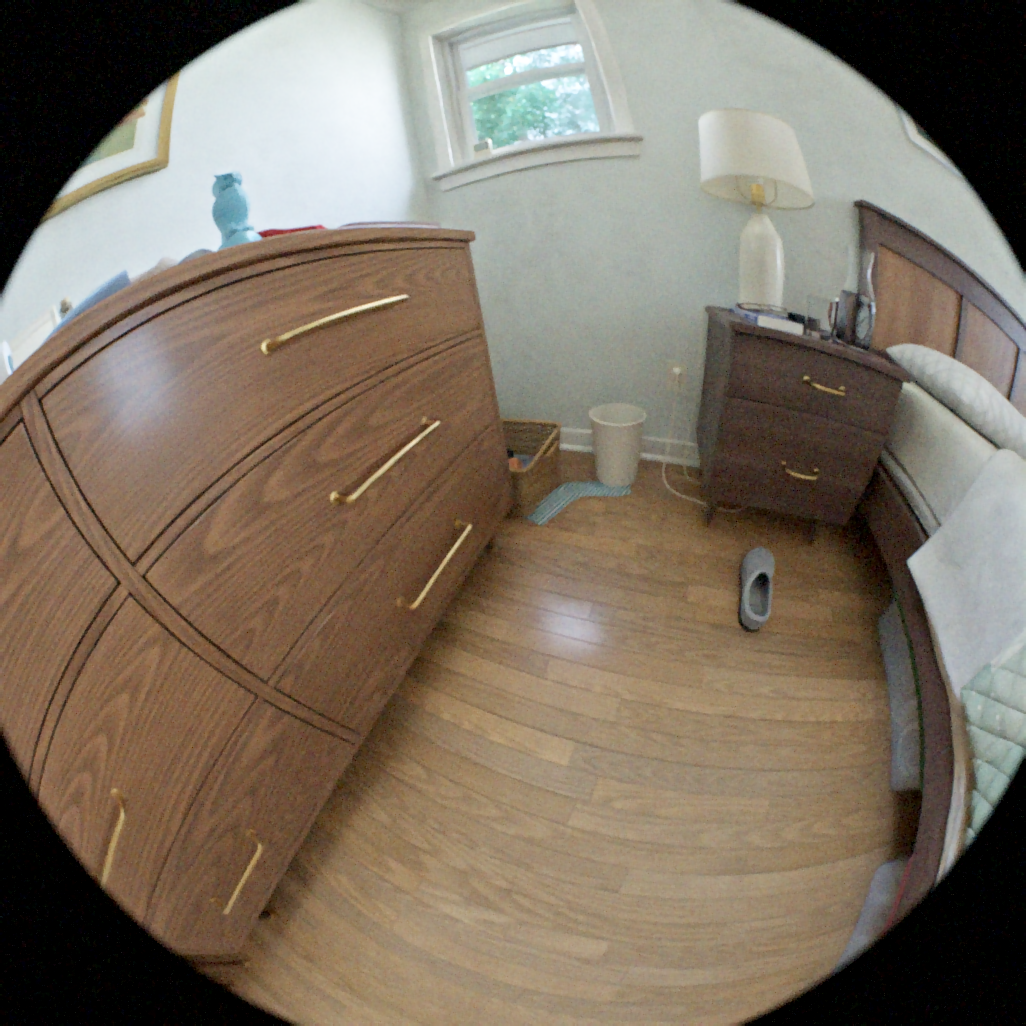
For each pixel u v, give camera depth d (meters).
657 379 1.014
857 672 0.426
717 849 0.279
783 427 0.558
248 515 0.252
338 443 0.348
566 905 0.257
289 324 0.244
